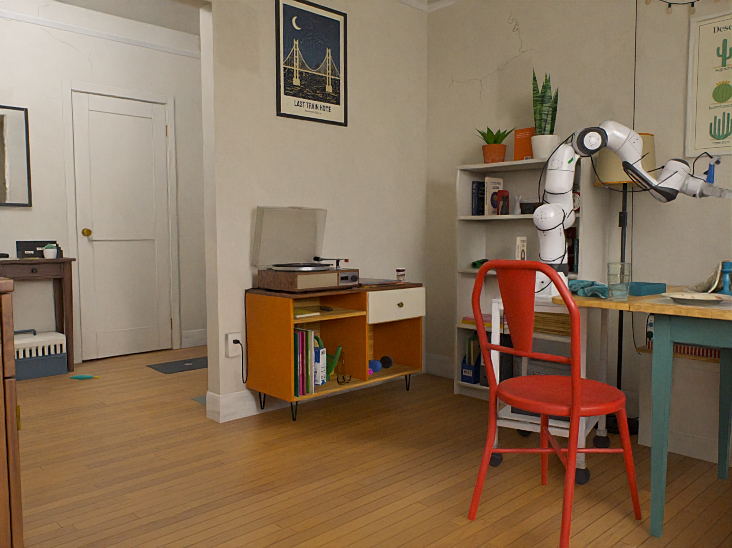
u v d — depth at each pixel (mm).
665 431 1914
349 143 3629
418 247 4105
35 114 4276
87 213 4553
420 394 3662
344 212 3632
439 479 2404
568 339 3112
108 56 4596
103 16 4555
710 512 2118
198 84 5111
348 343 3349
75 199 4490
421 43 4015
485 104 3744
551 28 3399
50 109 4341
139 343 4883
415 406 3410
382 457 2640
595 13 3212
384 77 3799
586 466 2357
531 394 1971
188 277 5144
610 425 3004
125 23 4669
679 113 2939
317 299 3505
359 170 3696
